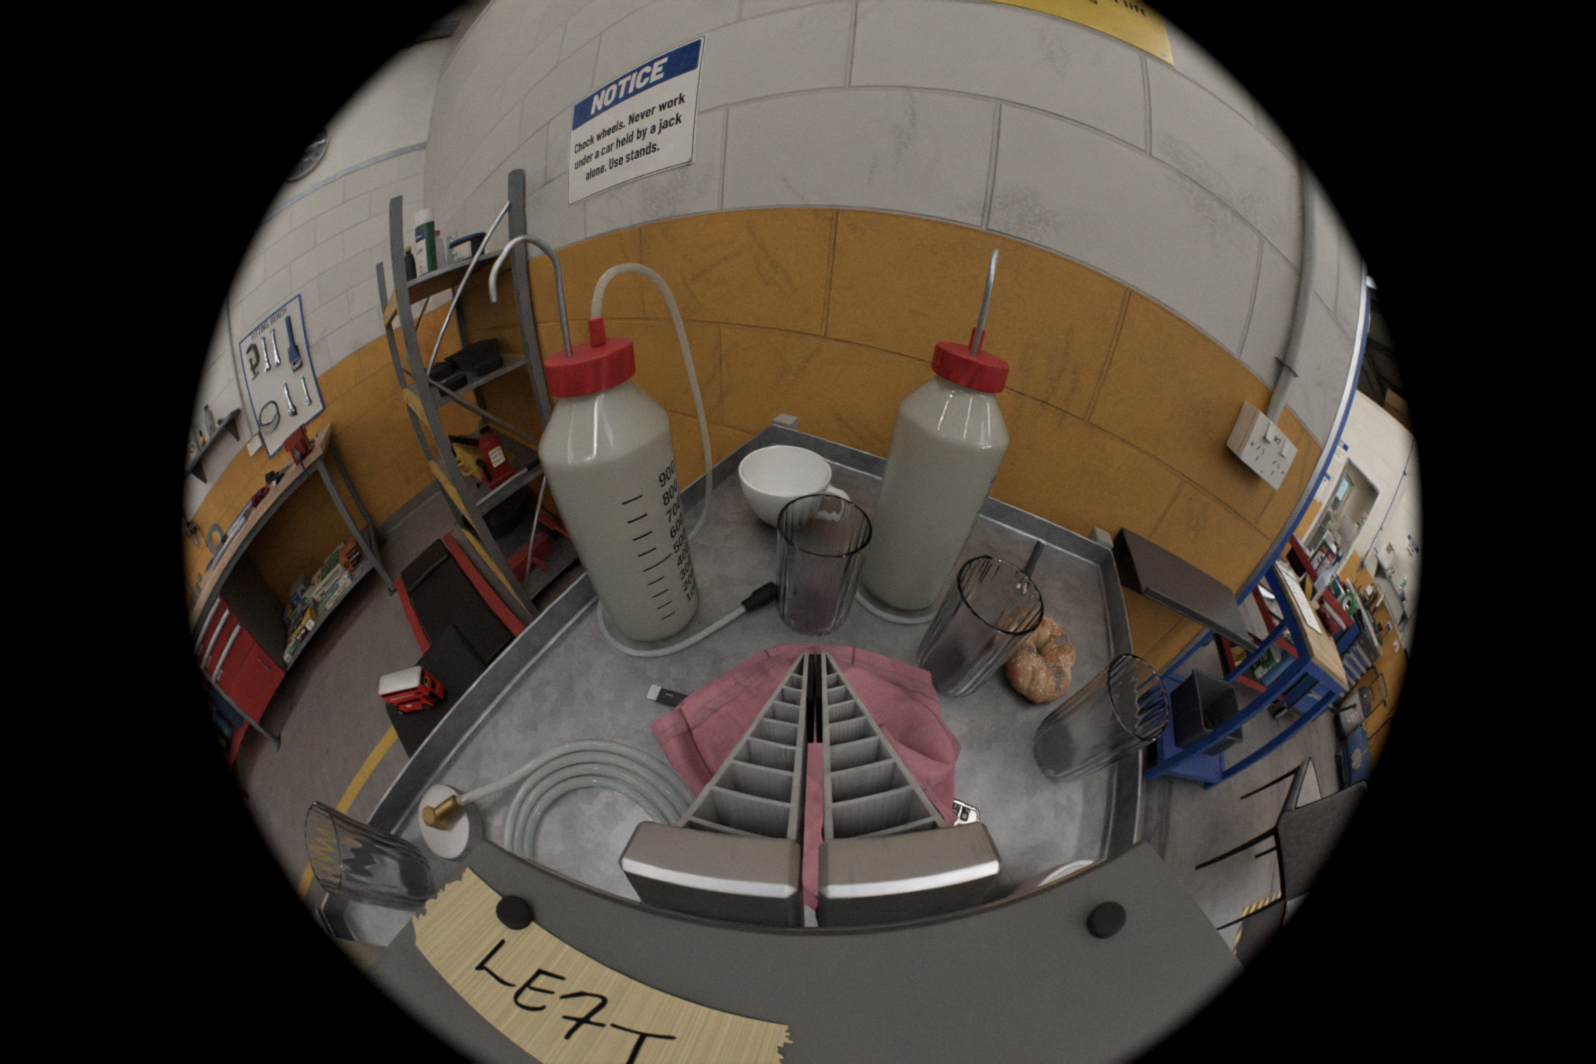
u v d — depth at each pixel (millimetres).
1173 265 193
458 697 521
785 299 485
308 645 578
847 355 500
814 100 261
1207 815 490
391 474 1288
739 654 276
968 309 382
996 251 133
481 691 193
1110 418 357
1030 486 476
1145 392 309
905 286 401
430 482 1610
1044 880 103
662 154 376
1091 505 435
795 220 400
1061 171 206
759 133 319
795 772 67
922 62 171
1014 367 396
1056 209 244
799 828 57
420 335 1164
